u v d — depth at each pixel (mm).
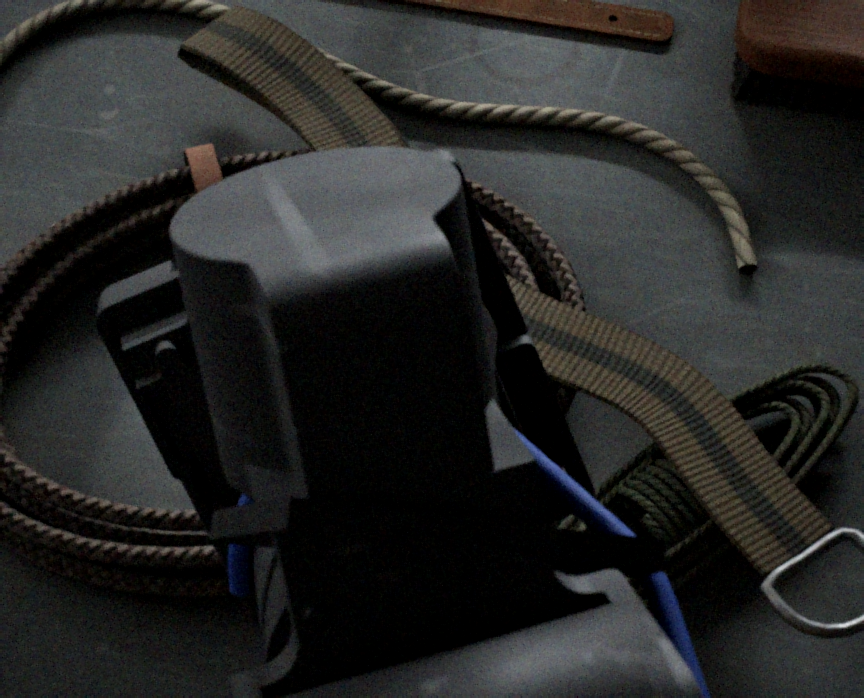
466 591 421
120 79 1098
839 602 951
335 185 436
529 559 421
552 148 1077
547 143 1079
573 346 975
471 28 1116
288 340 394
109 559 923
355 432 404
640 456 966
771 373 1011
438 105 1080
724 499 932
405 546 414
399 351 400
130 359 532
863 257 1045
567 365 969
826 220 1056
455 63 1104
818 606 950
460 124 1084
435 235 404
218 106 1089
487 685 386
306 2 1124
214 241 419
